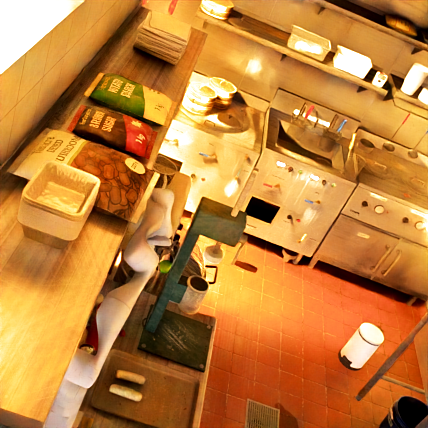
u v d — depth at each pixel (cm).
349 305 439.7
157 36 203.0
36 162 128.5
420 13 407.2
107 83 169.4
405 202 405.2
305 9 415.8
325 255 439.6
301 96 452.4
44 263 113.7
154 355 223.2
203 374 224.6
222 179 414.0
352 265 441.6
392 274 441.6
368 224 420.2
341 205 413.3
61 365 97.6
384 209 409.3
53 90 149.2
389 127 457.3
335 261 441.6
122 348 220.4
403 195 409.9
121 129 152.9
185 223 445.5
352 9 393.8
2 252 112.0
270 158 399.7
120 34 211.3
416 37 397.6
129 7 216.9
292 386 358.3
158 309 221.7
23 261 112.1
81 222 113.4
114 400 202.0
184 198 256.5
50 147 133.6
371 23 388.6
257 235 437.4
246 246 450.8
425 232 416.8
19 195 126.1
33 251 115.0
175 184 261.7
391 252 430.5
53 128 150.2
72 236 113.9
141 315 236.3
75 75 168.7
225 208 197.5
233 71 448.3
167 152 407.5
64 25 135.5
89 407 196.8
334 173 402.7
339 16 415.4
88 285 113.3
